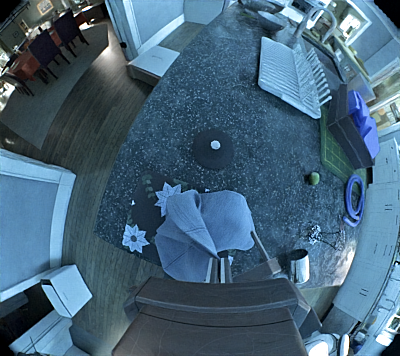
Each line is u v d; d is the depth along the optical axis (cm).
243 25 44.2
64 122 121.8
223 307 5.4
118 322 100.7
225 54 39.3
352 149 33.9
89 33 143.7
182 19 146.3
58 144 118.6
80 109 125.0
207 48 39.1
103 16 148.0
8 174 37.1
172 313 5.3
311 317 5.8
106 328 96.4
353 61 74.4
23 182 53.7
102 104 127.4
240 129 35.9
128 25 78.5
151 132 34.1
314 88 35.0
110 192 31.8
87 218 114.1
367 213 127.8
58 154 117.5
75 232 110.9
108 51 137.7
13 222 43.4
